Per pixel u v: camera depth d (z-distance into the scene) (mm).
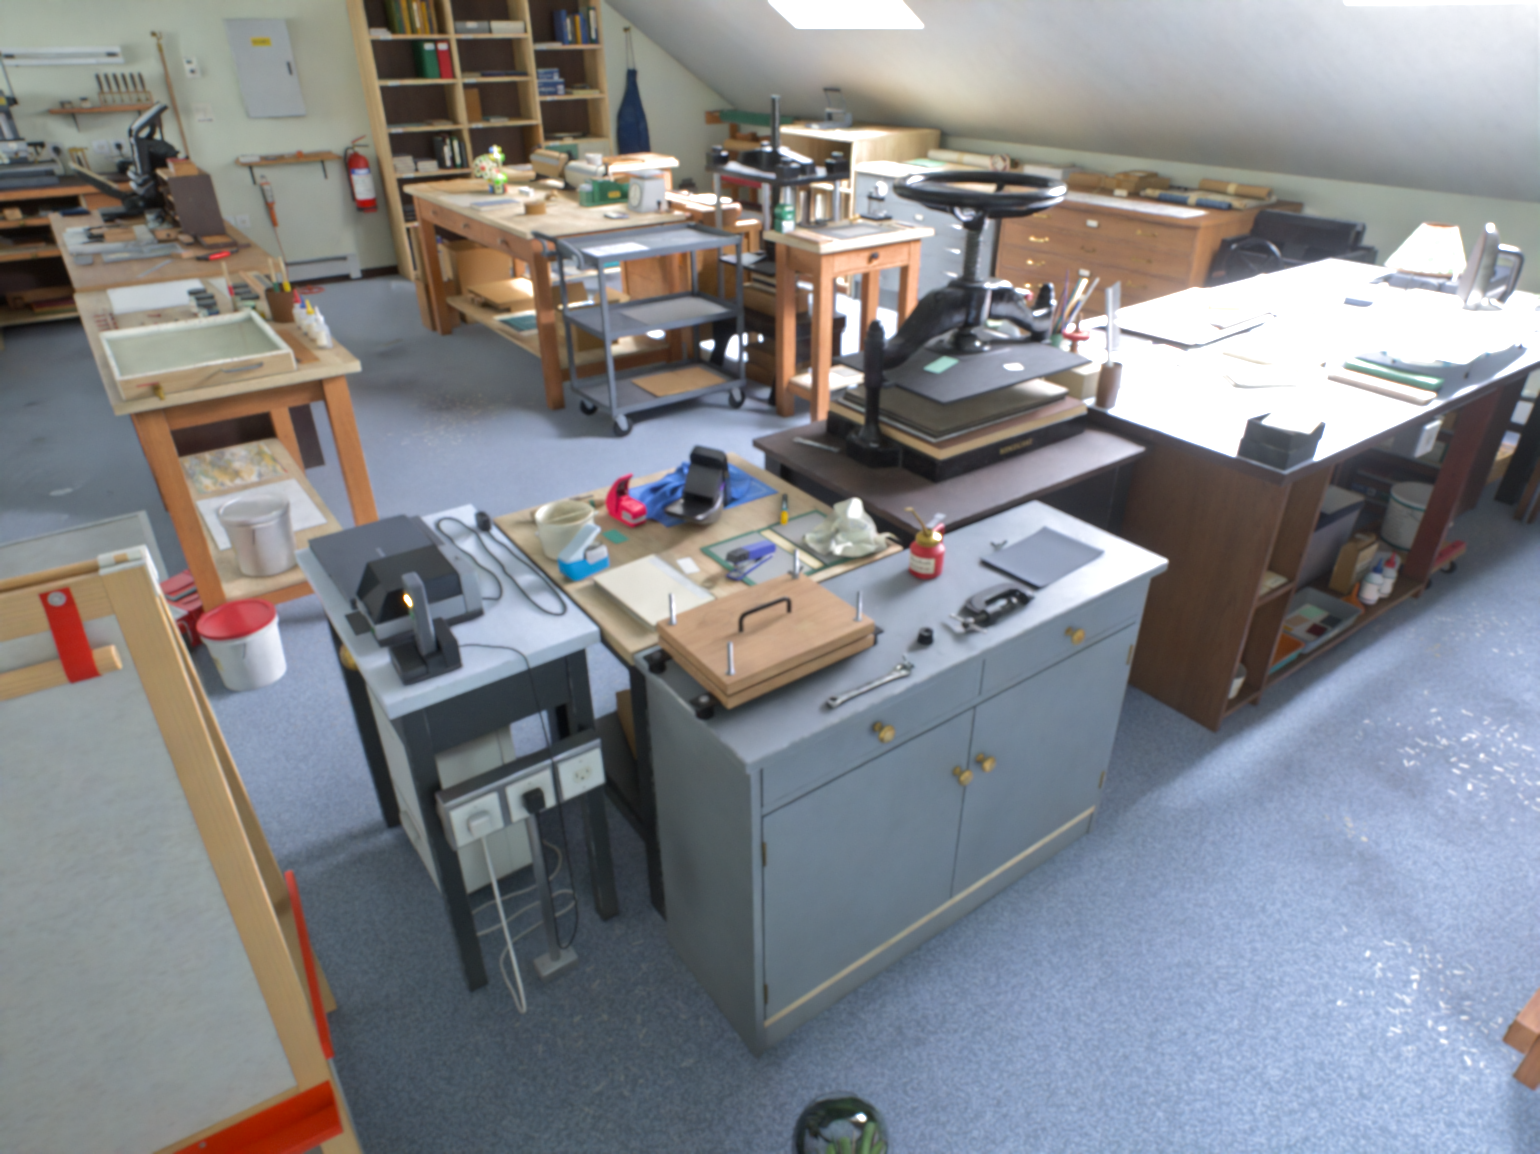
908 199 2106
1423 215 4580
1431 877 2186
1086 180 5473
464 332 6075
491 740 1991
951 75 5827
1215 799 2408
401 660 1584
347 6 6573
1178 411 2495
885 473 2257
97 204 5750
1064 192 2092
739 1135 1686
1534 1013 1732
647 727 1813
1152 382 2688
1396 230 4691
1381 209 4717
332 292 6995
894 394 2391
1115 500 2435
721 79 8012
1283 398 2577
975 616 1750
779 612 1635
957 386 2172
